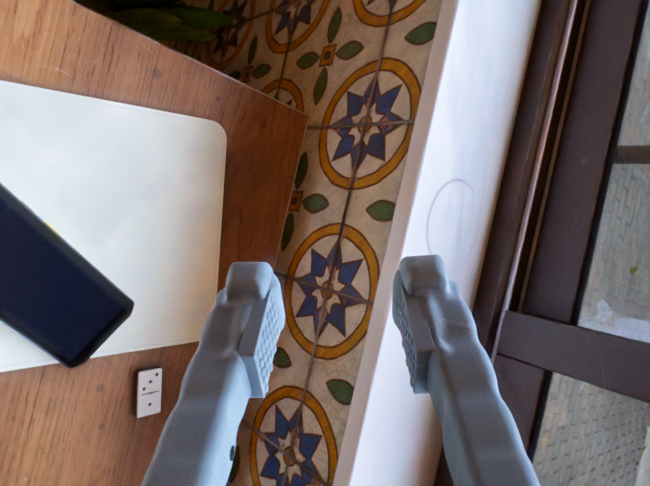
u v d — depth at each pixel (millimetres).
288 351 586
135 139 435
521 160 537
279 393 584
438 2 508
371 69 566
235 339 150
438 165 462
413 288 158
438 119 451
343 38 614
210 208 495
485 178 523
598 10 551
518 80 540
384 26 563
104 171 421
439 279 158
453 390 131
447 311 154
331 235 566
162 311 476
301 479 532
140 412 471
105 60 413
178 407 132
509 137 545
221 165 496
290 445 554
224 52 851
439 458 543
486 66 493
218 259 510
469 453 115
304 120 566
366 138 552
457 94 466
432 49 457
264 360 153
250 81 767
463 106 476
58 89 392
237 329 152
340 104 596
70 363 411
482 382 132
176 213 471
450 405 128
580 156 537
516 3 514
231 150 507
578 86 553
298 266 600
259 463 588
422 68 509
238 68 803
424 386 150
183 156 467
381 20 568
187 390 136
